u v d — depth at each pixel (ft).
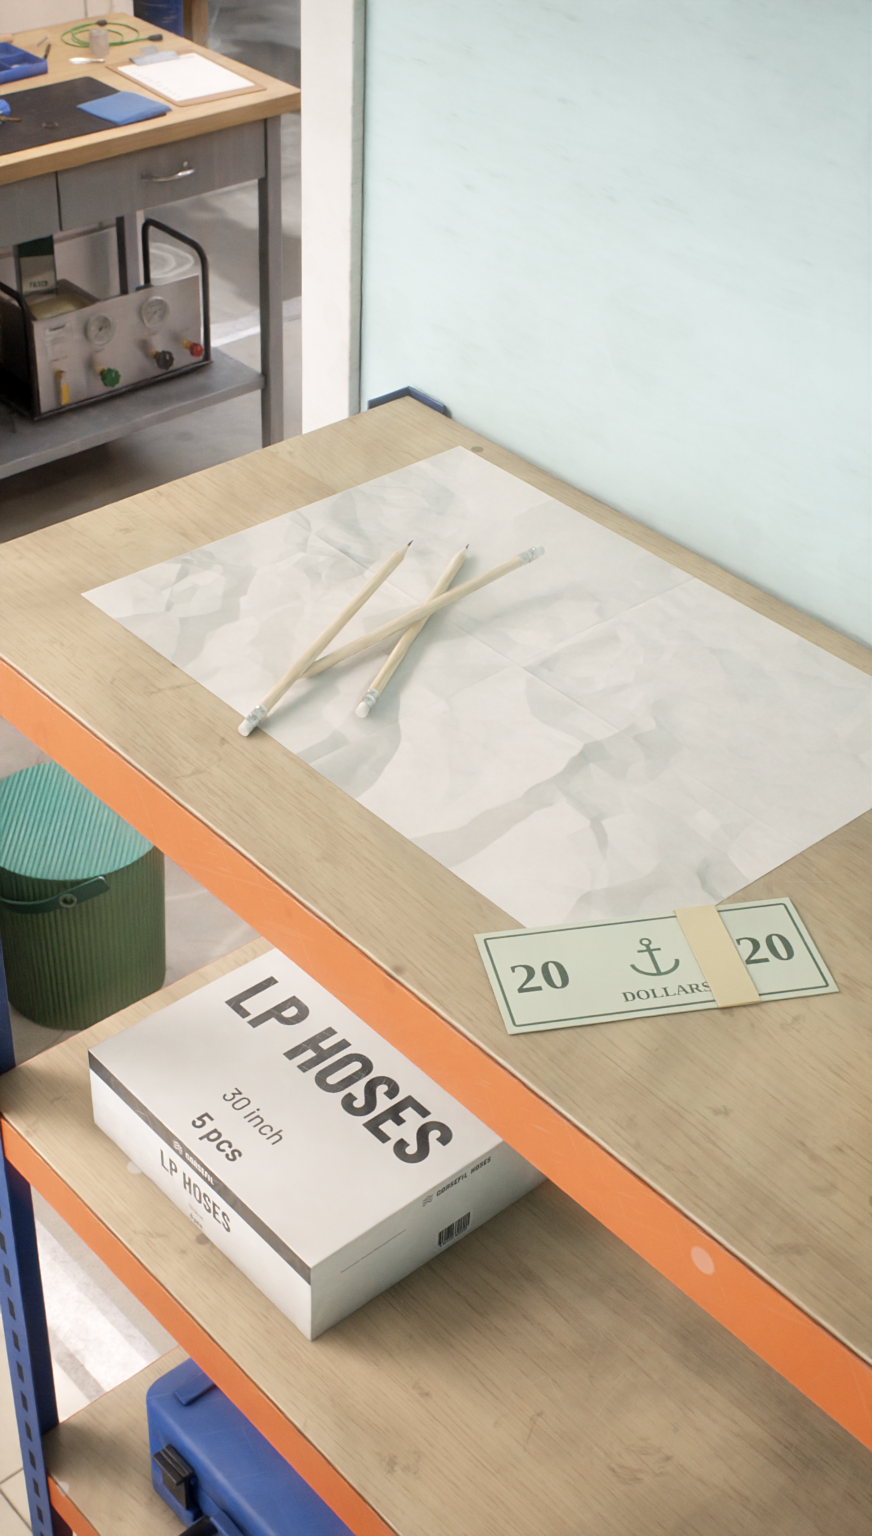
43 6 15.250
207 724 3.492
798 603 3.894
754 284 3.675
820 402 3.662
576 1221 4.395
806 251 3.556
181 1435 5.047
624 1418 3.998
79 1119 4.579
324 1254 4.004
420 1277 4.257
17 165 13.083
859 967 3.054
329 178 4.436
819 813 3.354
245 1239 4.168
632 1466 3.911
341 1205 4.106
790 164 3.510
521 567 3.950
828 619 3.850
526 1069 2.855
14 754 13.027
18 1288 4.938
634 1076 2.852
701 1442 3.960
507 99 3.976
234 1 26.211
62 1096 4.633
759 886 3.198
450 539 4.025
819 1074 2.869
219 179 14.425
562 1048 2.891
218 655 3.663
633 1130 2.770
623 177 3.820
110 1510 5.310
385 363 4.594
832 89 3.385
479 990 2.982
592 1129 2.768
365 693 3.551
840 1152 2.752
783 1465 3.926
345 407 4.713
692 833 3.299
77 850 10.515
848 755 3.489
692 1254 2.673
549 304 4.107
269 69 24.092
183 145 14.075
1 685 3.673
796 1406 4.036
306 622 3.762
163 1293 4.219
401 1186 4.153
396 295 4.471
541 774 3.412
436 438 4.369
